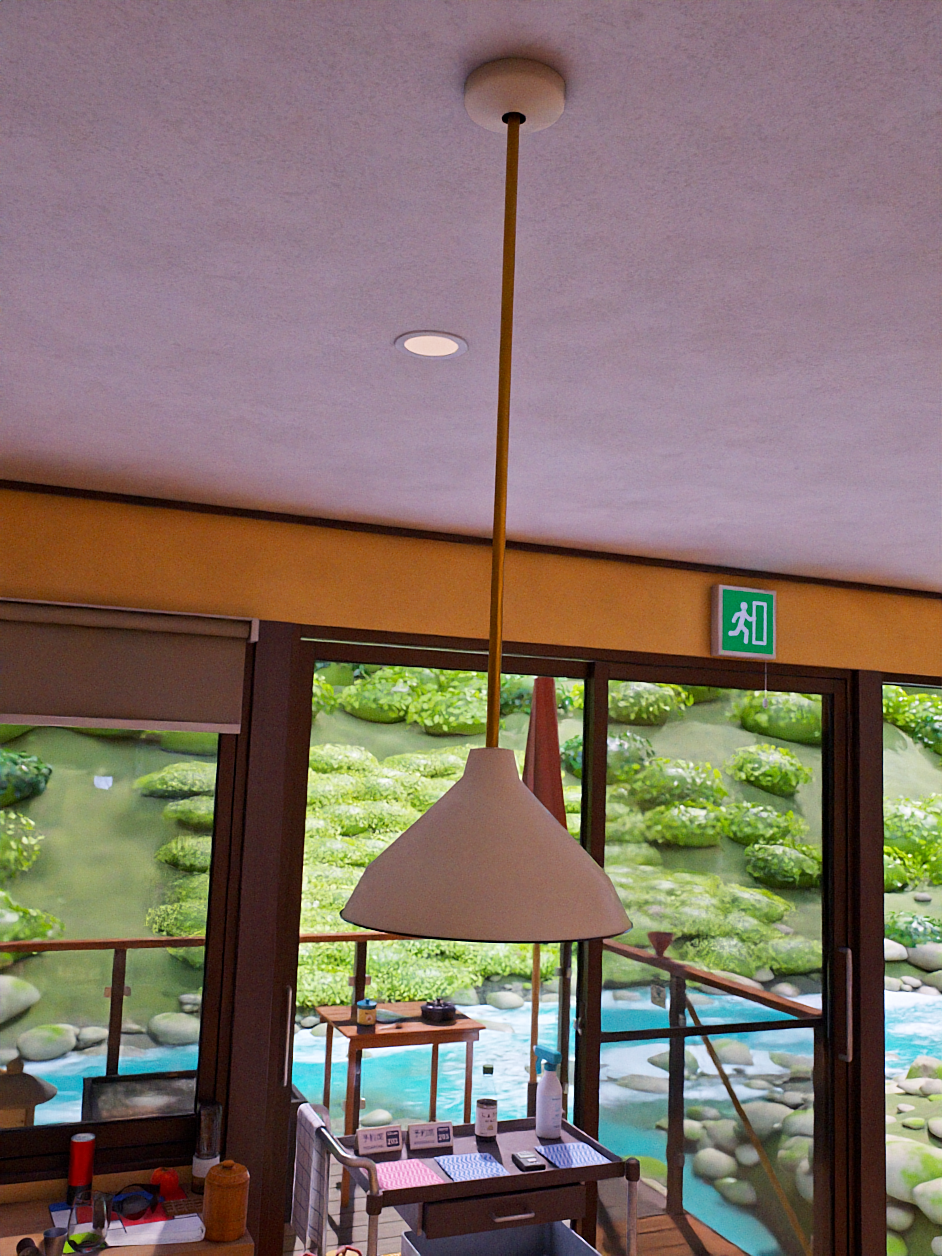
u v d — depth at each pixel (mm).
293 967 3031
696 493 2658
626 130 1143
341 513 3029
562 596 3396
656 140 1159
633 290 1529
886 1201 3679
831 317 1595
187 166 1246
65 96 1120
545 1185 2677
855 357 1746
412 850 936
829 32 979
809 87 1059
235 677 2983
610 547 3367
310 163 1230
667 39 997
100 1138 2771
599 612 3441
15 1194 2660
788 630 3720
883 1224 3637
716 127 1131
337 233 1394
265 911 2950
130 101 1124
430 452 2386
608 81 1062
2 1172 2671
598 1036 3333
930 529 2954
